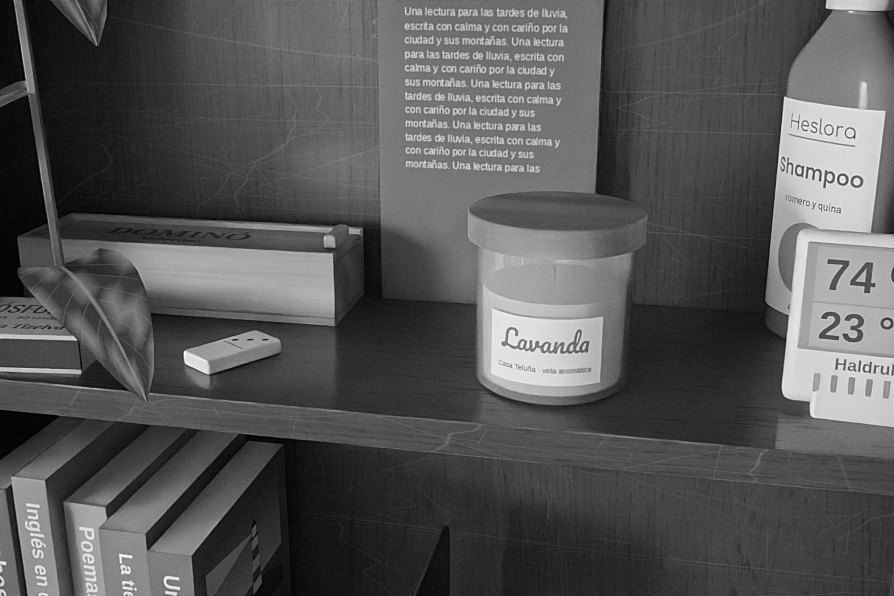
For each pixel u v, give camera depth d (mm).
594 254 494
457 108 641
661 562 731
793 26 612
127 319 404
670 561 729
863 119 544
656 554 730
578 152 636
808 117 570
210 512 647
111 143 722
